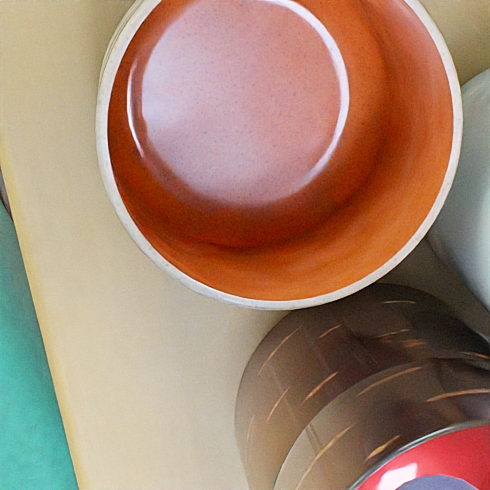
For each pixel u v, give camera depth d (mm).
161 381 347
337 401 271
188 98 329
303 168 337
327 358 297
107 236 336
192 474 354
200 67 328
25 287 987
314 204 336
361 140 334
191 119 330
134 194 323
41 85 325
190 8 324
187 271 264
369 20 313
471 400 245
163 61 326
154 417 349
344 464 243
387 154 316
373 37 321
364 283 263
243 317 345
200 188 335
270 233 334
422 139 284
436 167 268
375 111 331
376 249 275
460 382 256
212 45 327
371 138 332
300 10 327
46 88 325
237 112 331
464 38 335
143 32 323
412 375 265
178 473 353
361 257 278
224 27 326
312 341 314
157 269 339
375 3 286
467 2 333
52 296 338
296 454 269
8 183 332
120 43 246
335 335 308
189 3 324
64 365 343
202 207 335
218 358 347
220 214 336
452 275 349
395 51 301
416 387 257
